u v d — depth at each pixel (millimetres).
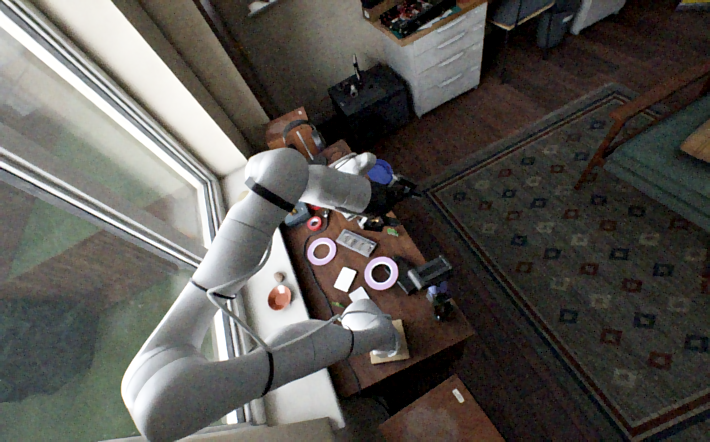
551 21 2257
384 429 777
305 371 468
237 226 380
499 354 1535
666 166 1339
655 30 2284
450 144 2334
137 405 312
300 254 1202
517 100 2351
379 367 900
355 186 495
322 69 2548
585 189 1825
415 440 746
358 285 1056
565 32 2440
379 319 643
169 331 376
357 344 569
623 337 1414
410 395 1564
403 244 1084
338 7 2235
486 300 1684
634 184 1497
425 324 922
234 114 1631
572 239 1703
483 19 2064
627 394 1311
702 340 1325
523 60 2554
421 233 2020
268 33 2195
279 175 386
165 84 1113
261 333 1013
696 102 1464
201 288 371
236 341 954
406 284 978
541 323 1543
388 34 2091
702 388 1251
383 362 899
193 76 1361
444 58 2186
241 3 2003
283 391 894
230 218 390
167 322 377
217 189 1429
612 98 2091
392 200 572
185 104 1192
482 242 1855
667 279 1475
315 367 485
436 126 2475
